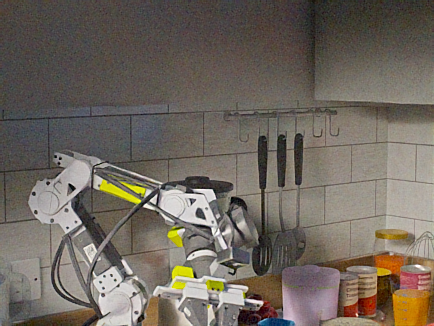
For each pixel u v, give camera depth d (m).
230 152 2.183
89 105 1.929
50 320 1.887
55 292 1.907
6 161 1.813
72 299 1.788
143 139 2.020
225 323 1.612
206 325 1.593
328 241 2.425
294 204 2.333
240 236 1.676
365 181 2.500
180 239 1.747
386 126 2.538
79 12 1.895
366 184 2.503
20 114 1.824
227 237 1.679
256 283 2.250
